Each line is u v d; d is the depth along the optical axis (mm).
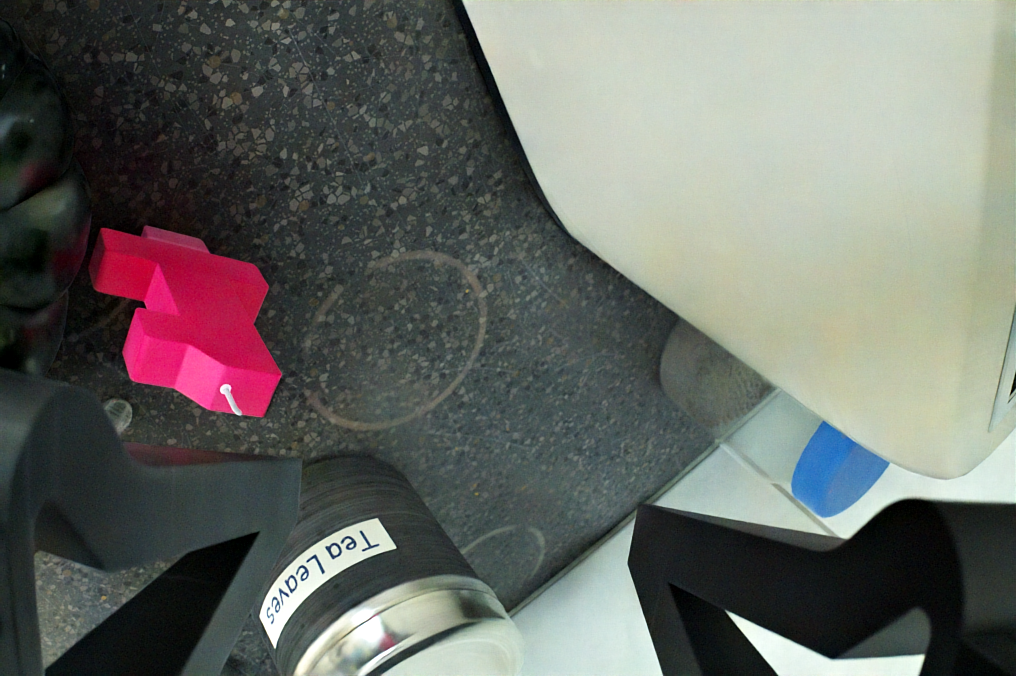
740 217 195
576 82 220
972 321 158
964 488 451
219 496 89
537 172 296
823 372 212
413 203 298
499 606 309
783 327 214
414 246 308
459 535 419
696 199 208
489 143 303
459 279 330
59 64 198
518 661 315
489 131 300
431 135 287
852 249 166
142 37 210
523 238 338
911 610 60
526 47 231
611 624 470
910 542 62
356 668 264
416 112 278
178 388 194
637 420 456
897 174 141
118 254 212
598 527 494
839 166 152
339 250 290
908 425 197
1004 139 126
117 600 310
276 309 287
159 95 223
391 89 268
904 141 134
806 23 133
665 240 241
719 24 152
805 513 476
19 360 182
